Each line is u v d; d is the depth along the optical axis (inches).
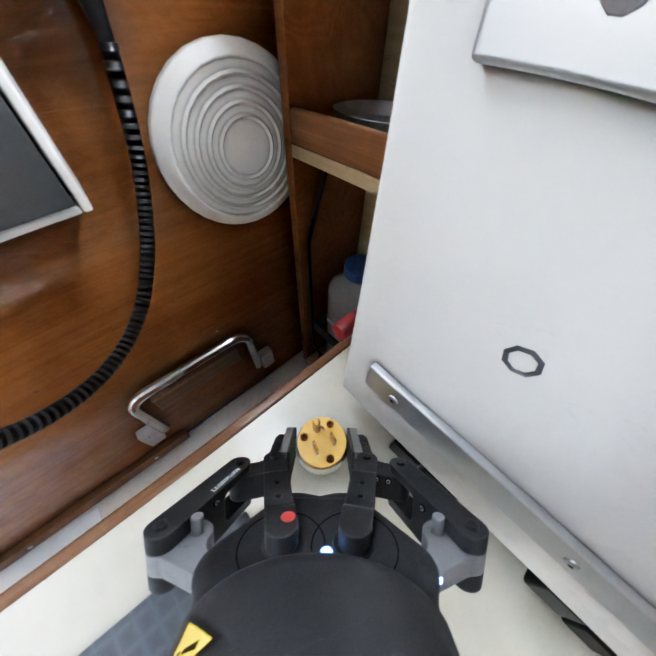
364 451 6.18
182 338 12.74
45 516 13.05
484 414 3.71
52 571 5.66
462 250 2.67
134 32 5.55
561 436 2.86
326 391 9.27
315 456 6.47
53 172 5.36
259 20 7.04
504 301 2.61
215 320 13.59
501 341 2.88
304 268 14.37
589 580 3.39
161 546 3.30
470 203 2.36
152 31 5.75
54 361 8.96
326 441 6.72
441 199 2.55
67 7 4.61
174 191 8.31
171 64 6.23
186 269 10.65
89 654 4.73
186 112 6.96
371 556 3.19
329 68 8.36
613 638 3.87
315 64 7.98
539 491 3.61
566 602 4.50
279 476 4.56
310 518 3.84
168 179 7.93
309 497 4.38
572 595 4.23
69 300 8.20
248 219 10.79
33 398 9.13
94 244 7.80
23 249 6.59
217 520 4.31
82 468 13.03
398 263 3.47
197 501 4.08
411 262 3.29
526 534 4.42
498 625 5.40
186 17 5.98
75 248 7.49
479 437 4.07
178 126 7.13
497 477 4.00
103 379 6.47
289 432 6.83
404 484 4.83
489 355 3.11
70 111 5.67
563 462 3.02
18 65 4.65
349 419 8.65
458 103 1.98
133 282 9.41
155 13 5.56
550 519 3.60
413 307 3.70
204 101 7.13
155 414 14.67
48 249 7.01
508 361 2.94
